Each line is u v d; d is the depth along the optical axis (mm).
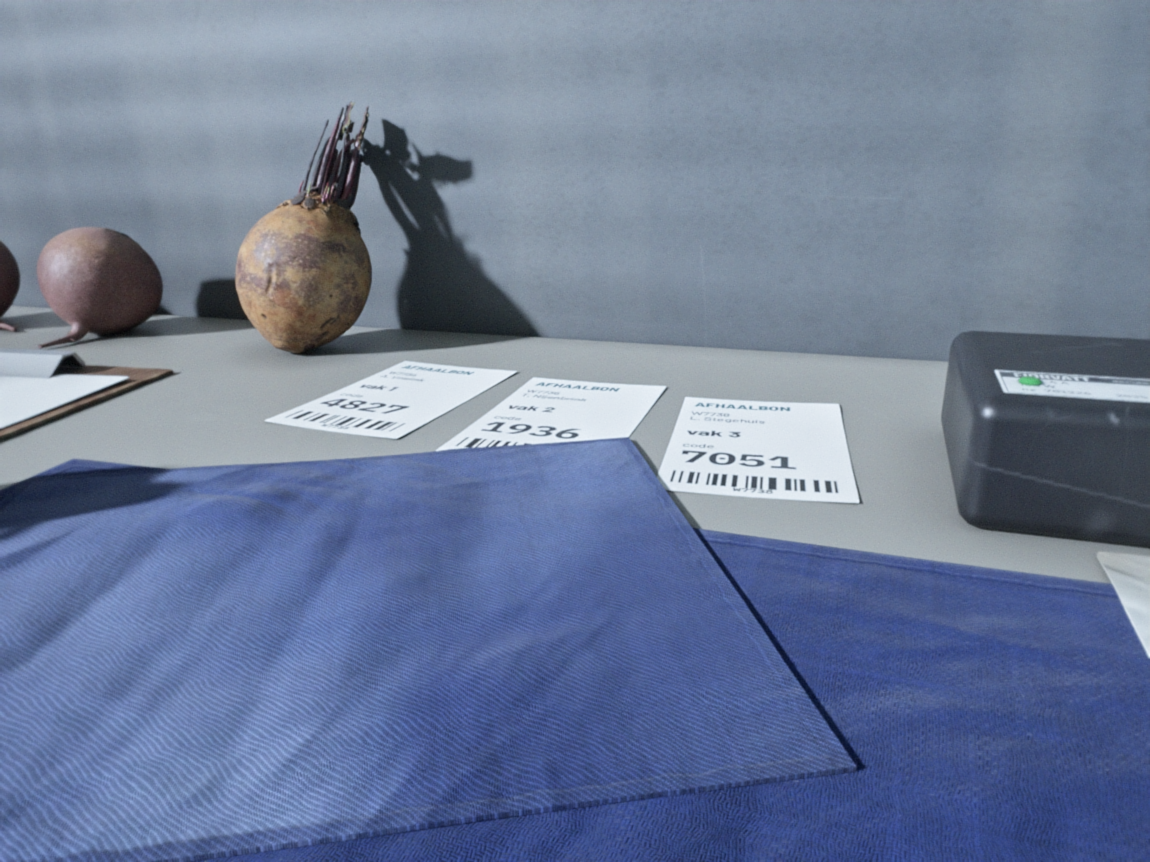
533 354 568
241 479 361
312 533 311
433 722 209
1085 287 501
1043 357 342
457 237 617
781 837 176
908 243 524
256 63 622
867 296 541
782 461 377
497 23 559
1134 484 285
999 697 218
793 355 554
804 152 525
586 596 265
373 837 178
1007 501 300
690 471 367
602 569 282
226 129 648
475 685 221
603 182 570
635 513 323
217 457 395
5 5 674
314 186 573
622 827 179
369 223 635
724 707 213
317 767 195
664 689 221
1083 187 485
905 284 532
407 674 228
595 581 274
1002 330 523
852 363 533
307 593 270
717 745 200
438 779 191
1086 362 334
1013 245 506
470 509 328
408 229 627
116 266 612
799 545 299
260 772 194
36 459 396
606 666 230
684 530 308
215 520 318
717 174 546
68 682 228
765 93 522
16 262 687
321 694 221
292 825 179
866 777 192
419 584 274
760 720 208
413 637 245
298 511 327
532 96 567
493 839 177
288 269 533
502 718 210
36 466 388
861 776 192
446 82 582
